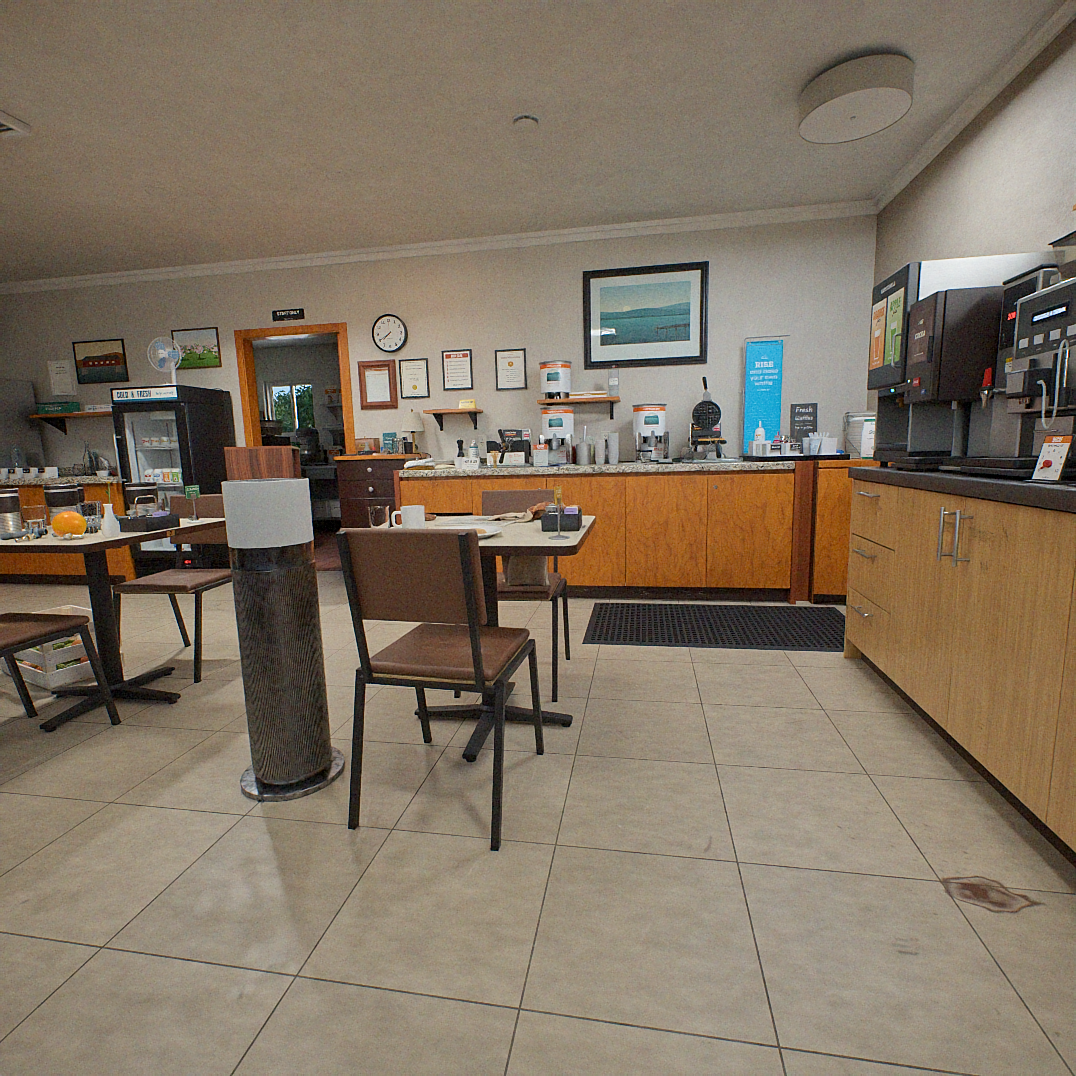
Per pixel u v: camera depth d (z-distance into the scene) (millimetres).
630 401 4472
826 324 4152
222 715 2346
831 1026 1031
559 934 1242
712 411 4116
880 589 2360
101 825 1659
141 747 2103
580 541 1801
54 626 2078
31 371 5375
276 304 4856
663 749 1987
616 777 1827
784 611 3542
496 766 1524
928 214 3278
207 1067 991
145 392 4510
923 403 2186
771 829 1560
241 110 2737
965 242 2902
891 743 1985
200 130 2894
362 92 2626
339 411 8098
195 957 1210
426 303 4634
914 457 2230
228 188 3524
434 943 1228
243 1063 996
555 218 4124
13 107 2664
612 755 1958
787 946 1197
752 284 4197
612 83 2612
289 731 1764
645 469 3756
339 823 1637
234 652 3103
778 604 3730
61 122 2792
